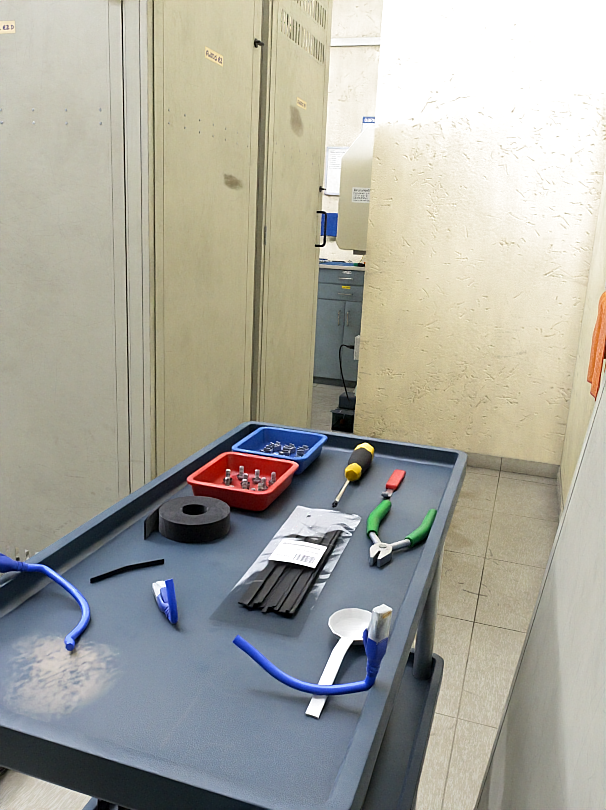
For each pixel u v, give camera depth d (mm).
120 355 1448
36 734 403
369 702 444
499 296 3245
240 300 1824
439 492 863
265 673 502
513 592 2276
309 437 980
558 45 2941
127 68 1300
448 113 3134
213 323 1686
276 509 787
